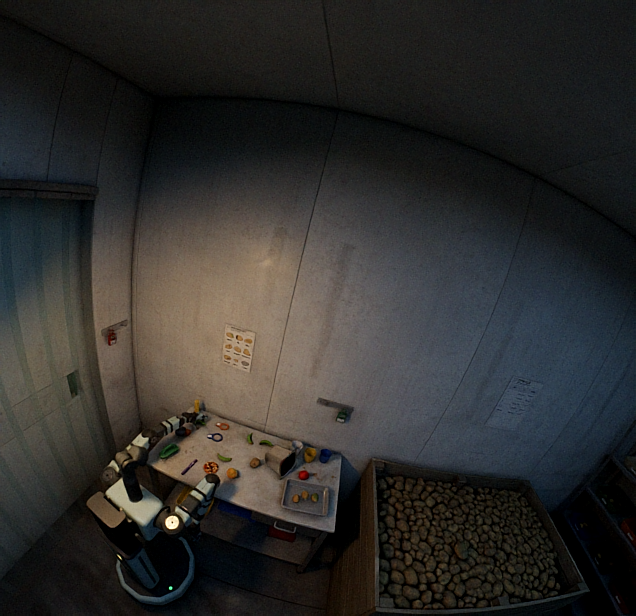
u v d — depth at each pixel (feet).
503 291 4.140
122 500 2.705
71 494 4.218
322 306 4.727
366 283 4.493
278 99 3.707
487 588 2.709
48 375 3.654
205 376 5.602
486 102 2.243
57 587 2.387
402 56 1.992
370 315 4.645
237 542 4.637
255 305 4.913
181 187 4.444
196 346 5.402
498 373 4.586
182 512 2.960
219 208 4.471
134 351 5.785
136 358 5.840
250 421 5.786
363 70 2.442
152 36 1.964
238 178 4.266
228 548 4.899
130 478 2.649
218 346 5.308
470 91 2.173
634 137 1.344
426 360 4.732
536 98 1.760
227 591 3.886
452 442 5.200
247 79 3.113
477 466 5.326
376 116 3.611
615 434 4.521
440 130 3.388
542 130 2.216
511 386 4.603
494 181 3.638
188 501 3.166
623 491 4.190
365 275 4.456
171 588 3.159
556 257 3.777
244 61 2.613
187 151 4.221
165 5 1.464
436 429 5.149
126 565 2.639
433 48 1.722
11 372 2.826
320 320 4.809
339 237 4.335
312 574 4.730
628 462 3.847
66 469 4.128
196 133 4.098
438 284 4.305
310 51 2.255
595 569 3.106
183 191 4.462
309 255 4.497
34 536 2.906
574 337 4.104
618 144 1.597
